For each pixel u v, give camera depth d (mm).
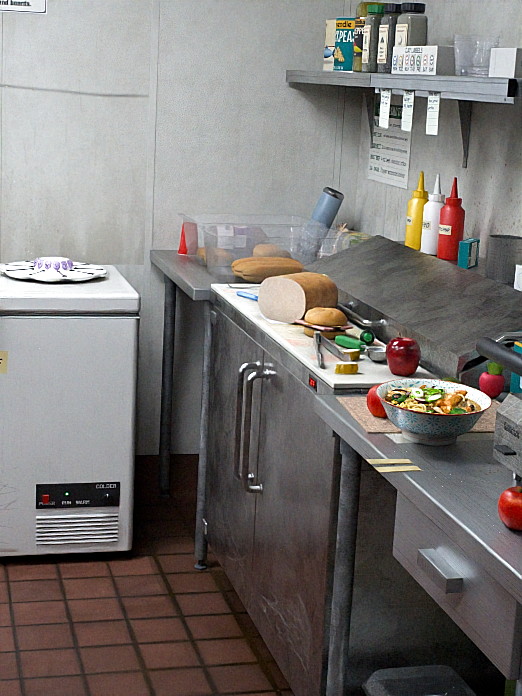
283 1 4450
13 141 4326
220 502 3667
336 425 2424
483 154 3591
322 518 2705
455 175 3784
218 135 4496
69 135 4368
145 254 4521
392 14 3907
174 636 3516
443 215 3478
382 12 3774
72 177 4401
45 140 4351
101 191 4436
